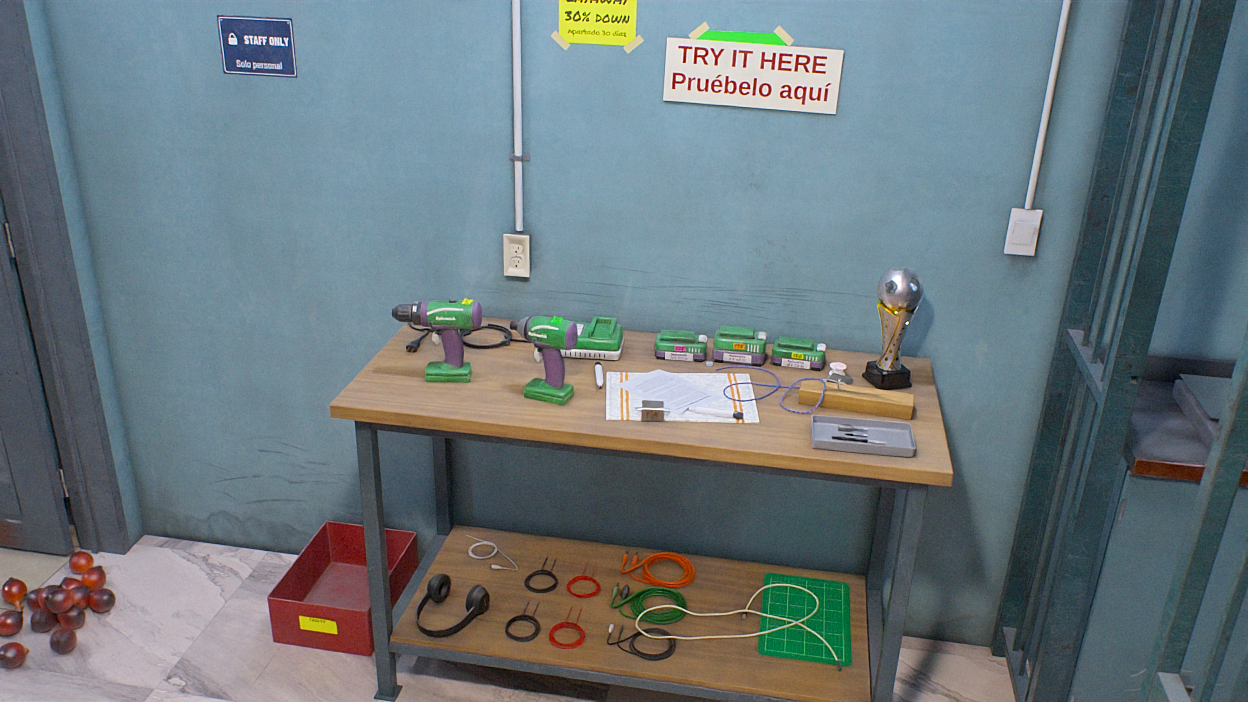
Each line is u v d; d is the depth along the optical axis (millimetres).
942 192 2606
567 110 2691
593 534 3204
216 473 3370
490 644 2758
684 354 2719
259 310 3096
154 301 3149
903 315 2519
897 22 2466
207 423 3296
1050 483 2713
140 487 3451
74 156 3000
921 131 2556
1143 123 2459
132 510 3446
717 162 2676
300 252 2994
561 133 2718
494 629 2813
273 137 2867
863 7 2467
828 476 2349
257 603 3217
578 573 3045
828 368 2708
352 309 3039
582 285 2879
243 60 2791
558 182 2773
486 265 2907
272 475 3333
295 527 3401
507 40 2647
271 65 2783
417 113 2766
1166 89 2420
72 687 2871
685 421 2428
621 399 2513
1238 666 2506
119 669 2939
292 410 3219
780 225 2713
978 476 2897
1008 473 2878
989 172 2566
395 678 2868
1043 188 2558
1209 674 1222
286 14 2722
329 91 2785
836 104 2561
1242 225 2510
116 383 3297
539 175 2775
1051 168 2536
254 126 2864
